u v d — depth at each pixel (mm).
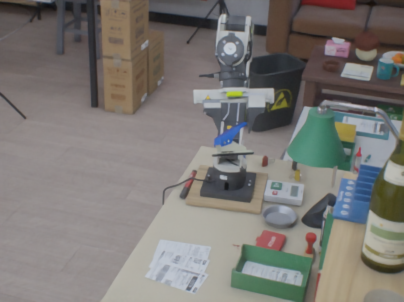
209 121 4024
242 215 1819
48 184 3353
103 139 3787
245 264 1624
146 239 1713
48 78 4531
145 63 4153
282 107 3896
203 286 1559
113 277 2742
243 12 5382
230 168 1849
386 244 1109
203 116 4082
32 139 3764
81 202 3219
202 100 1557
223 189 1877
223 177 1859
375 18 4481
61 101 4215
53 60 4821
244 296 1533
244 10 5372
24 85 4418
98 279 2728
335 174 1935
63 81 4494
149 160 3594
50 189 3313
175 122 4000
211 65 4819
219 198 1864
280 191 1887
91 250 2894
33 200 3223
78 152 3648
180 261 1636
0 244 2914
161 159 3605
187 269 1609
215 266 1625
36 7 5915
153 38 4252
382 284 1113
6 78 4512
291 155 1576
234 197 1853
